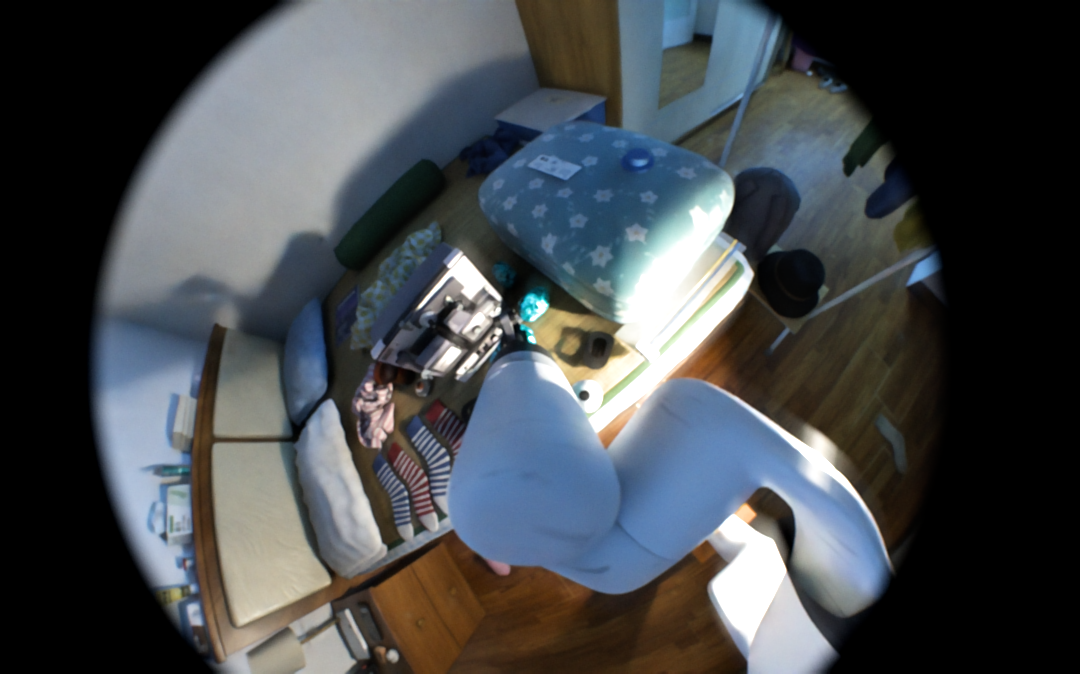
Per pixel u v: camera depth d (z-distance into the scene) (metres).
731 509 0.070
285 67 0.365
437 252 0.451
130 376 0.403
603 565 0.086
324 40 0.367
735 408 0.075
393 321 0.448
